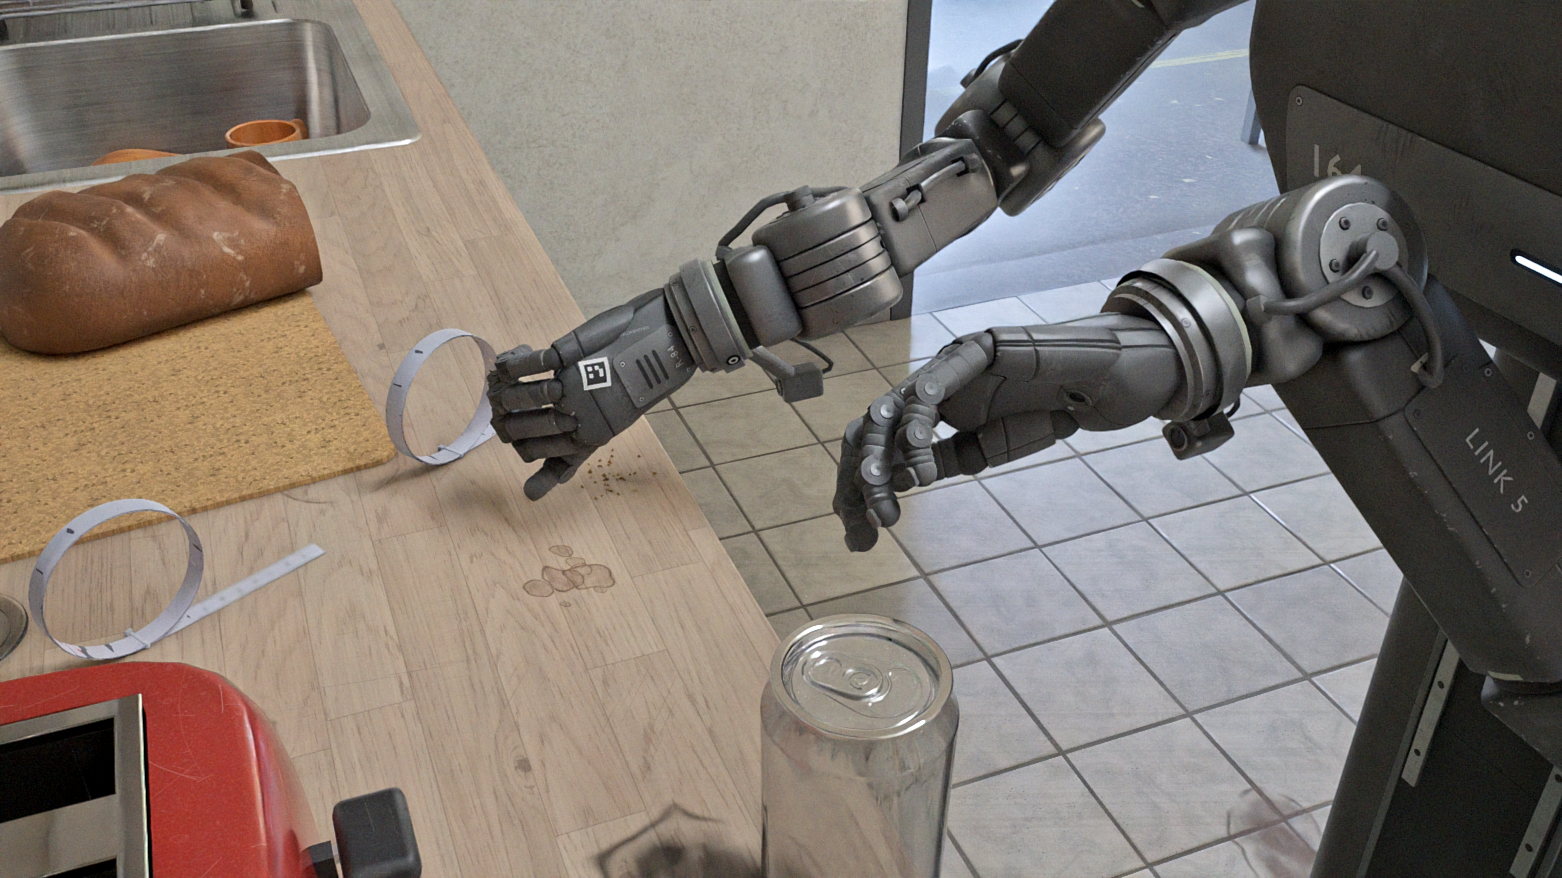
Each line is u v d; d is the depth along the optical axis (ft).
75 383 3.075
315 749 2.196
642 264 8.785
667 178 8.553
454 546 2.631
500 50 7.780
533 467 2.852
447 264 3.615
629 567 2.585
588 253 8.606
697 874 2.004
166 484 2.762
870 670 1.544
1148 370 1.760
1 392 3.039
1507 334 2.007
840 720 1.484
